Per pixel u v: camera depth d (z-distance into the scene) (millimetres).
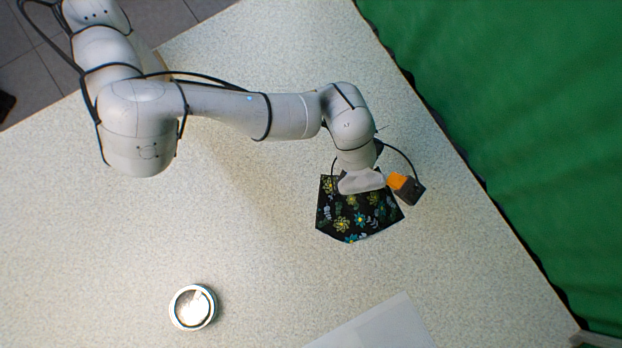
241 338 986
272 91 1097
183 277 1012
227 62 1111
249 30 1128
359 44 1120
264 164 1061
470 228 1032
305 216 1038
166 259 1019
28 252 1023
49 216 1039
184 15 1911
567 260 914
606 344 884
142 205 1043
